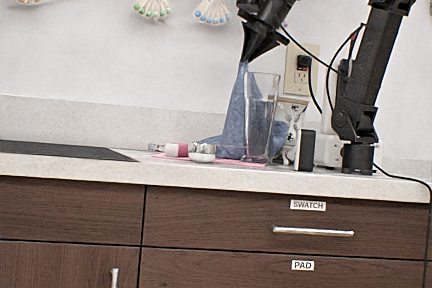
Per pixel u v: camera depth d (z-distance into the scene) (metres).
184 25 2.064
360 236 1.671
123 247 1.569
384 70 1.766
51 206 1.537
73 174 1.521
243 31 2.097
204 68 2.080
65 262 1.547
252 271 1.625
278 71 2.121
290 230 1.596
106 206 1.559
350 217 1.664
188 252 1.596
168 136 2.049
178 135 2.054
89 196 1.551
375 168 1.897
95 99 2.025
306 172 1.673
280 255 1.636
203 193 1.598
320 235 1.652
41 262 1.538
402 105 2.198
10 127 1.967
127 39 2.036
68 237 1.546
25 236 1.529
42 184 1.532
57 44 2.000
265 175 1.600
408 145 2.206
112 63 2.030
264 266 1.630
